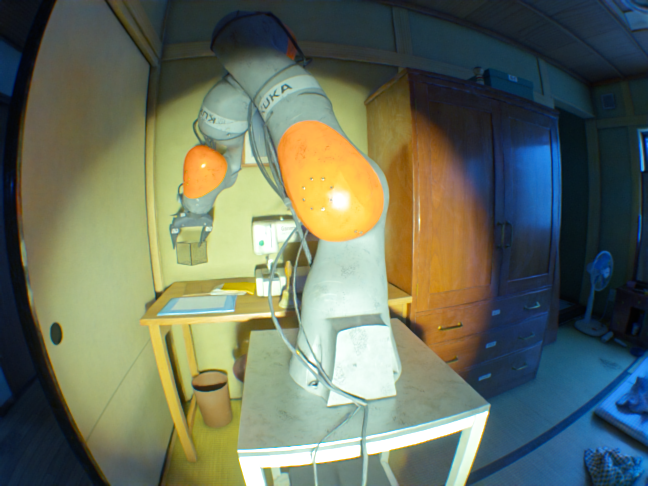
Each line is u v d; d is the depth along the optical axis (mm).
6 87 976
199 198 810
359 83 1483
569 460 821
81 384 580
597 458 720
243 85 547
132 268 1068
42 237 498
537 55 1727
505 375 1424
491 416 1276
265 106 536
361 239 579
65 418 474
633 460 546
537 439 1025
